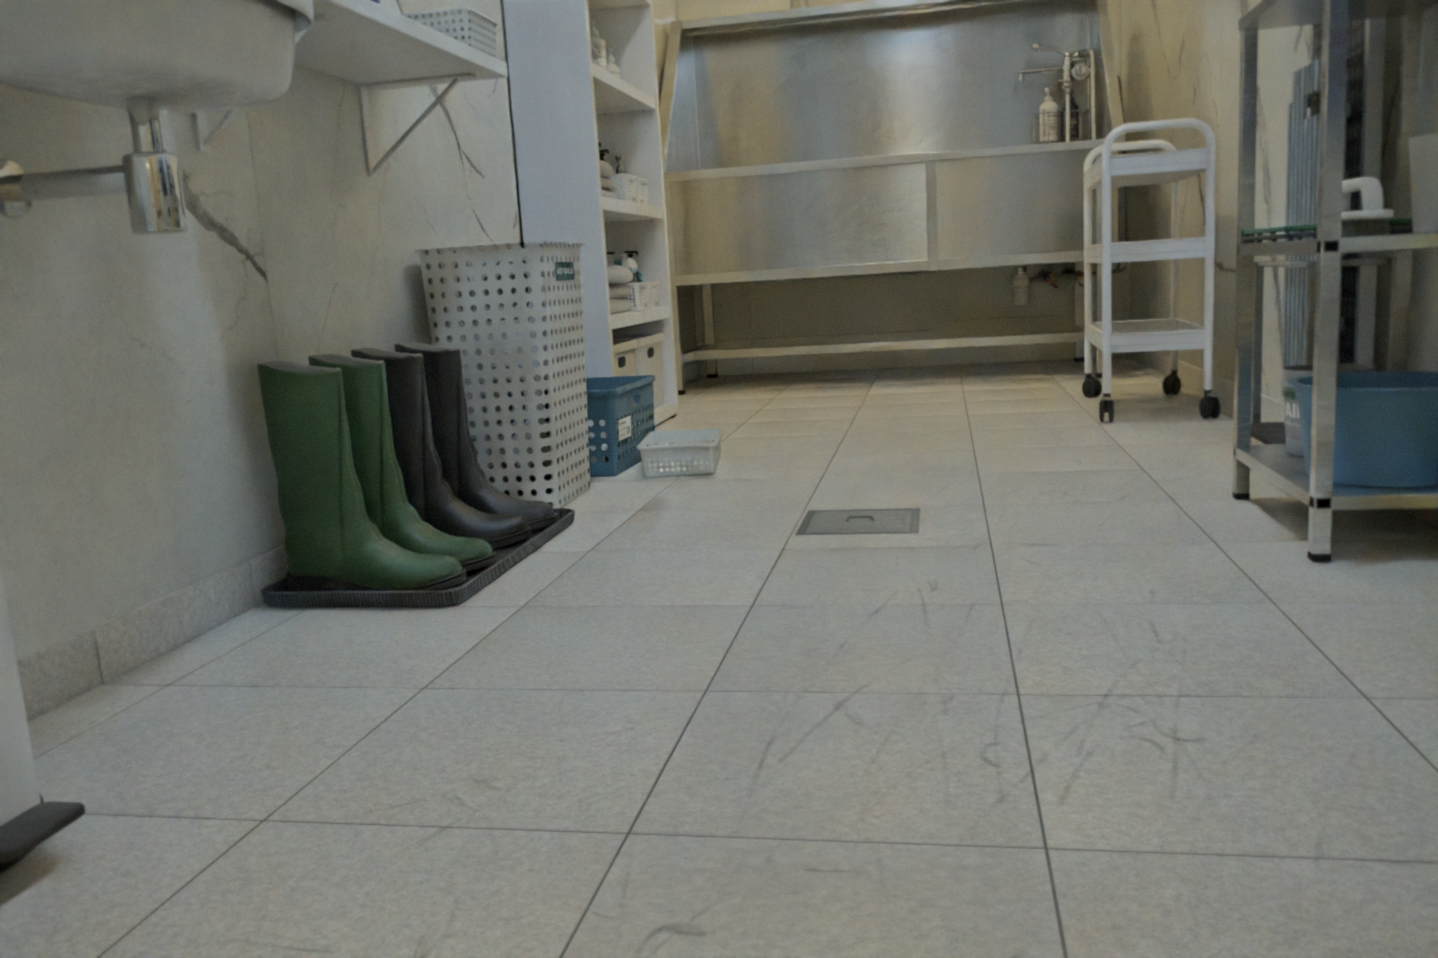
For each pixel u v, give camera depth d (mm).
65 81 1215
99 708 1424
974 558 1881
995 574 1782
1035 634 1485
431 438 2149
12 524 1384
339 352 2145
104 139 1554
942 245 4484
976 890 891
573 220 3220
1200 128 3110
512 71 3179
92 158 1531
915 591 1713
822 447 3147
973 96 5072
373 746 1250
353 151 2216
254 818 1093
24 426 1406
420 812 1084
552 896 921
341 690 1435
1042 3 4954
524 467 2460
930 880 910
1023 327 5303
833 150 5225
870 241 4525
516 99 3190
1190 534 1951
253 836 1056
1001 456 2830
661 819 1040
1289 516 2035
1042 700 1264
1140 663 1358
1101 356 4430
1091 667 1355
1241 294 2124
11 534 1382
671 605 1720
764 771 1127
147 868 1008
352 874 976
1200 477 2425
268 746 1268
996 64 5032
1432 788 1010
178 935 897
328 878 971
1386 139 2197
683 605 1717
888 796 1058
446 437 2260
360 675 1487
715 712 1287
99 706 1431
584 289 3250
